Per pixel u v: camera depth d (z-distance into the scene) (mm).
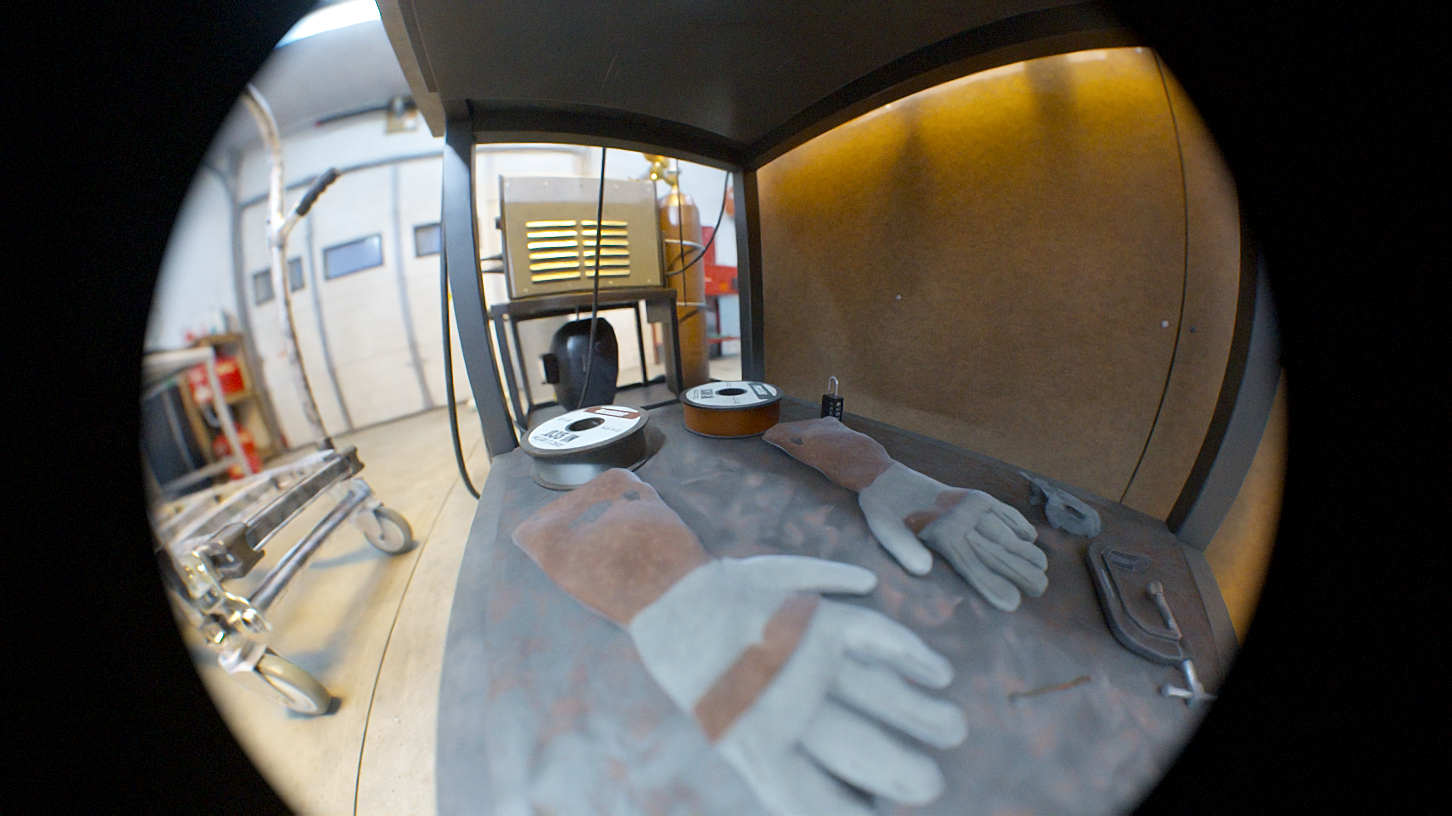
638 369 2518
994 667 95
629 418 410
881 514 222
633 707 111
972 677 95
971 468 301
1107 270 163
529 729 90
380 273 1192
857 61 162
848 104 300
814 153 491
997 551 156
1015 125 182
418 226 1254
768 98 243
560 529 221
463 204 295
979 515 190
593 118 351
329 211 779
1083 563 126
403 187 1078
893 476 276
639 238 709
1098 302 187
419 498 609
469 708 92
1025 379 307
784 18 122
